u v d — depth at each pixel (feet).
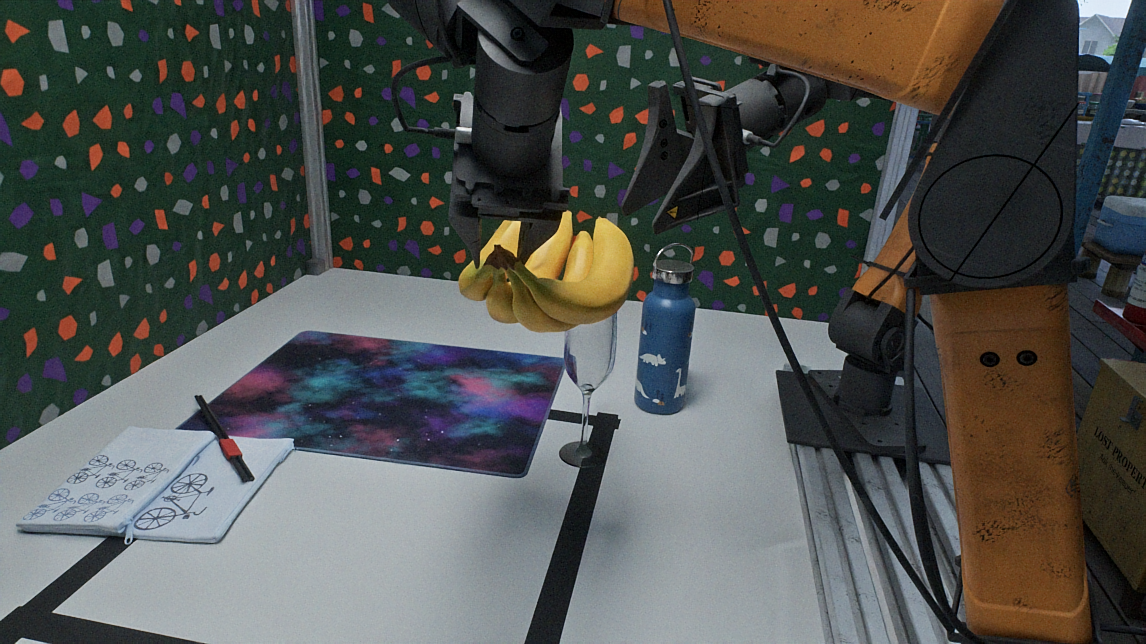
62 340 2.972
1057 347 1.108
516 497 2.639
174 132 3.457
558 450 2.947
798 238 4.296
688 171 2.072
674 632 2.083
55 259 2.895
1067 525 1.187
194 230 3.673
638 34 4.057
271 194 4.295
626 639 2.050
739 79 4.044
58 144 2.848
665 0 1.149
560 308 1.879
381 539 2.390
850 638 1.920
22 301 2.774
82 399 3.107
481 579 2.241
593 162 4.359
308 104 4.463
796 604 2.211
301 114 4.491
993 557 1.254
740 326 4.313
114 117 3.099
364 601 2.133
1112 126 10.566
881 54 1.100
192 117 3.565
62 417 2.991
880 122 3.990
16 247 2.723
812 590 2.271
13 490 2.534
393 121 4.498
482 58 1.411
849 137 4.046
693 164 2.062
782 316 4.483
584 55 4.150
